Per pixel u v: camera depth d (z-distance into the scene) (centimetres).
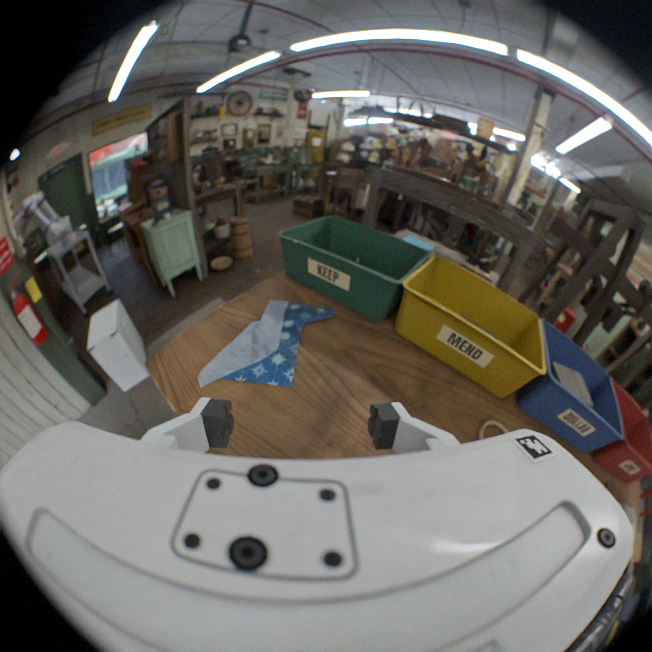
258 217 324.2
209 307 170.3
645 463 20.5
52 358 50.4
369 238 68.8
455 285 62.6
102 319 85.4
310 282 60.8
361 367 47.6
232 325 49.4
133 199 156.8
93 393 86.3
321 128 558.9
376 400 43.0
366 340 53.0
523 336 55.0
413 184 61.3
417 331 51.3
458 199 56.8
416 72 200.2
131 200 159.4
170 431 6.2
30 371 34.3
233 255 217.0
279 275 65.3
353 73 254.2
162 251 137.5
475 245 308.8
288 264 60.6
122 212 144.4
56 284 127.4
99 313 87.6
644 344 62.7
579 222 67.1
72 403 70.2
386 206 345.2
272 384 41.3
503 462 5.6
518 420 44.0
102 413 89.0
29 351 32.8
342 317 56.9
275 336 48.5
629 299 53.7
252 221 309.5
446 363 52.3
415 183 60.7
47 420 47.5
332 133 589.7
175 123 77.9
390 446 10.1
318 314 54.9
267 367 43.6
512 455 5.9
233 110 293.5
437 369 50.6
